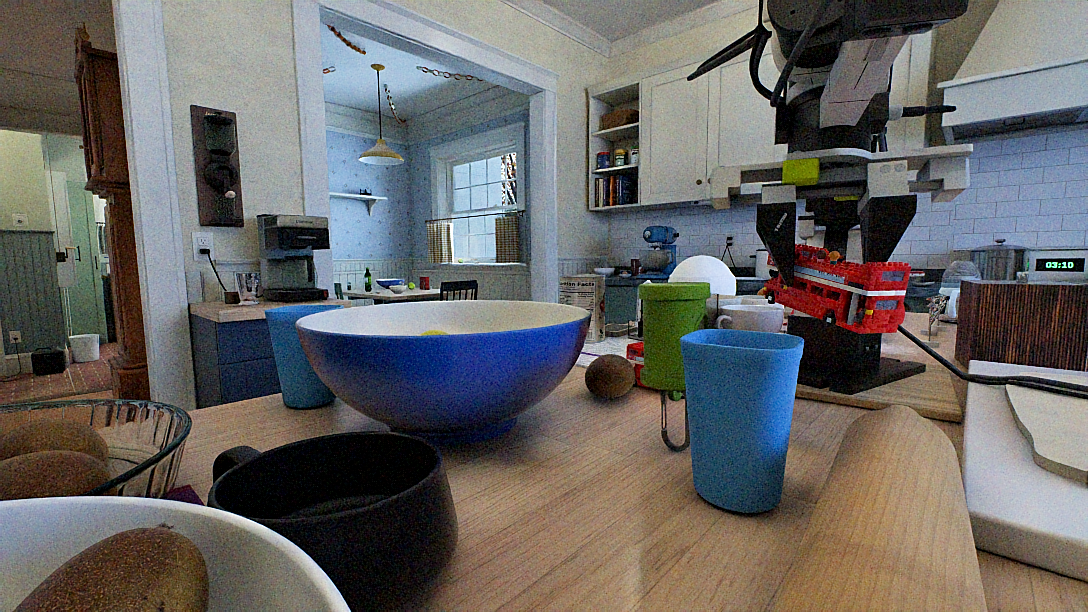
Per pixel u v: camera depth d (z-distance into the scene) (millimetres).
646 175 3237
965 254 2354
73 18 2657
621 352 714
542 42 3182
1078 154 2117
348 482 262
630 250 3744
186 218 1815
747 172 368
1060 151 2153
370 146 5413
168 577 123
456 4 2657
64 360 4517
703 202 2997
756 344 304
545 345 332
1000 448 311
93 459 236
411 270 5898
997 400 413
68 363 4721
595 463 340
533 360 329
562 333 343
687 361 276
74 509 156
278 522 167
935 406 430
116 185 2265
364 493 265
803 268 345
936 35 2367
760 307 843
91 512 156
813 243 529
